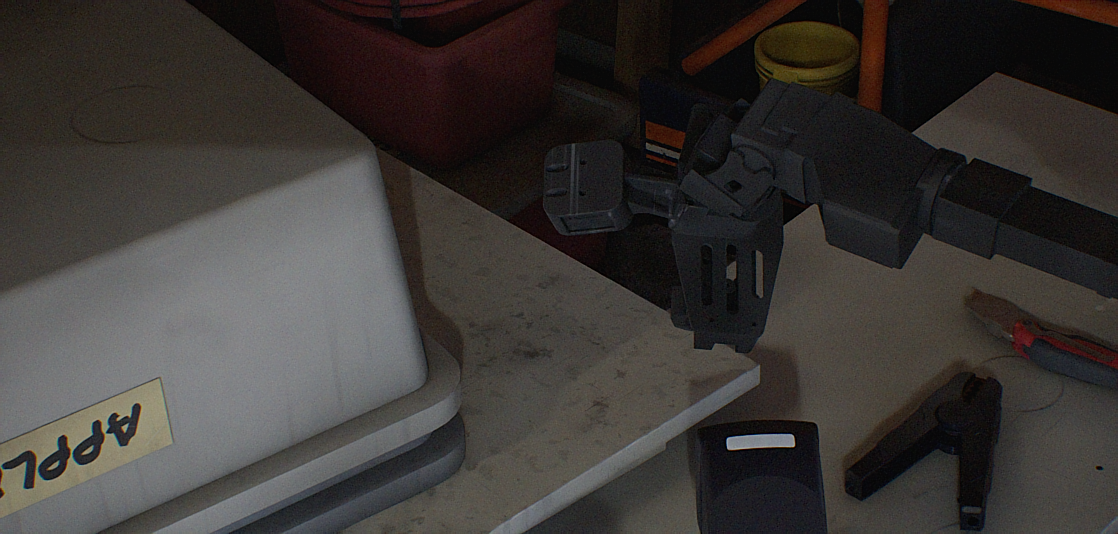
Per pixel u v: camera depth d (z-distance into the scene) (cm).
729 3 393.3
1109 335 175.7
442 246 178.6
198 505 142.8
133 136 145.4
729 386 163.2
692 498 161.0
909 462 162.9
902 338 176.1
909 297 180.6
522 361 165.8
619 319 169.9
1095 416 167.4
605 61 419.9
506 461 156.4
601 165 130.4
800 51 306.3
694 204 130.3
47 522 138.3
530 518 152.9
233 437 144.4
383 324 148.3
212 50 154.5
